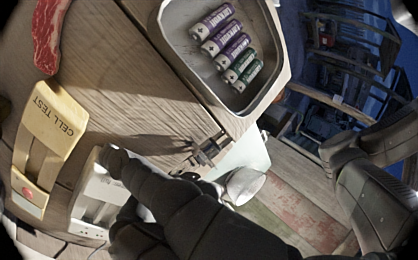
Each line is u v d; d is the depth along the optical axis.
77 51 0.064
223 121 0.189
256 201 1.156
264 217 1.032
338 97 1.038
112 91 0.097
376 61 1.250
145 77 0.109
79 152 0.095
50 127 0.051
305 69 2.239
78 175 0.100
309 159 1.212
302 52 1.929
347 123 2.517
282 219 0.944
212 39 0.112
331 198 0.806
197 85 0.127
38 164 0.053
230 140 0.161
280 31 0.175
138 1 0.073
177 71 0.130
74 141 0.066
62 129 0.058
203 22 0.098
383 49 0.829
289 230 0.852
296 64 1.950
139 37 0.090
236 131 0.216
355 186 0.086
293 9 1.355
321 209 0.874
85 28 0.060
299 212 0.902
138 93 0.112
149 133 0.135
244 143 0.740
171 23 0.096
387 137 0.095
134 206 0.052
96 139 0.103
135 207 0.051
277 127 1.632
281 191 1.096
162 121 0.138
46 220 0.069
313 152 1.272
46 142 0.051
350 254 0.367
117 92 0.100
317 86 3.140
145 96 0.117
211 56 0.117
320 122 2.925
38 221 0.056
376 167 0.082
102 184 0.087
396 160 0.075
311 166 1.067
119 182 0.097
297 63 1.958
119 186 0.098
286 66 0.222
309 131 4.543
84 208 0.086
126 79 0.100
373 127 0.135
